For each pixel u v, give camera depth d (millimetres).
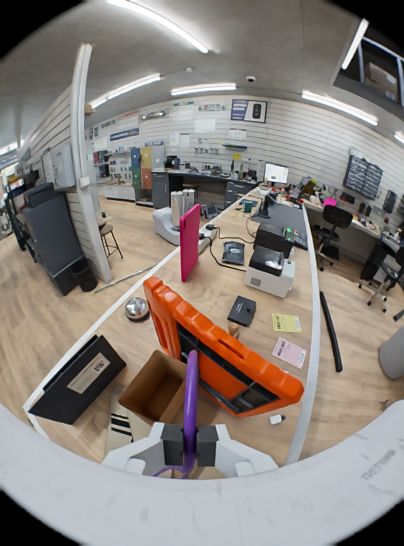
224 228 1045
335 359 1154
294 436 259
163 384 368
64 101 553
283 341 479
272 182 2392
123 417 277
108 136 3226
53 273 1308
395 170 1298
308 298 630
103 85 1052
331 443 606
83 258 1629
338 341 1316
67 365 329
